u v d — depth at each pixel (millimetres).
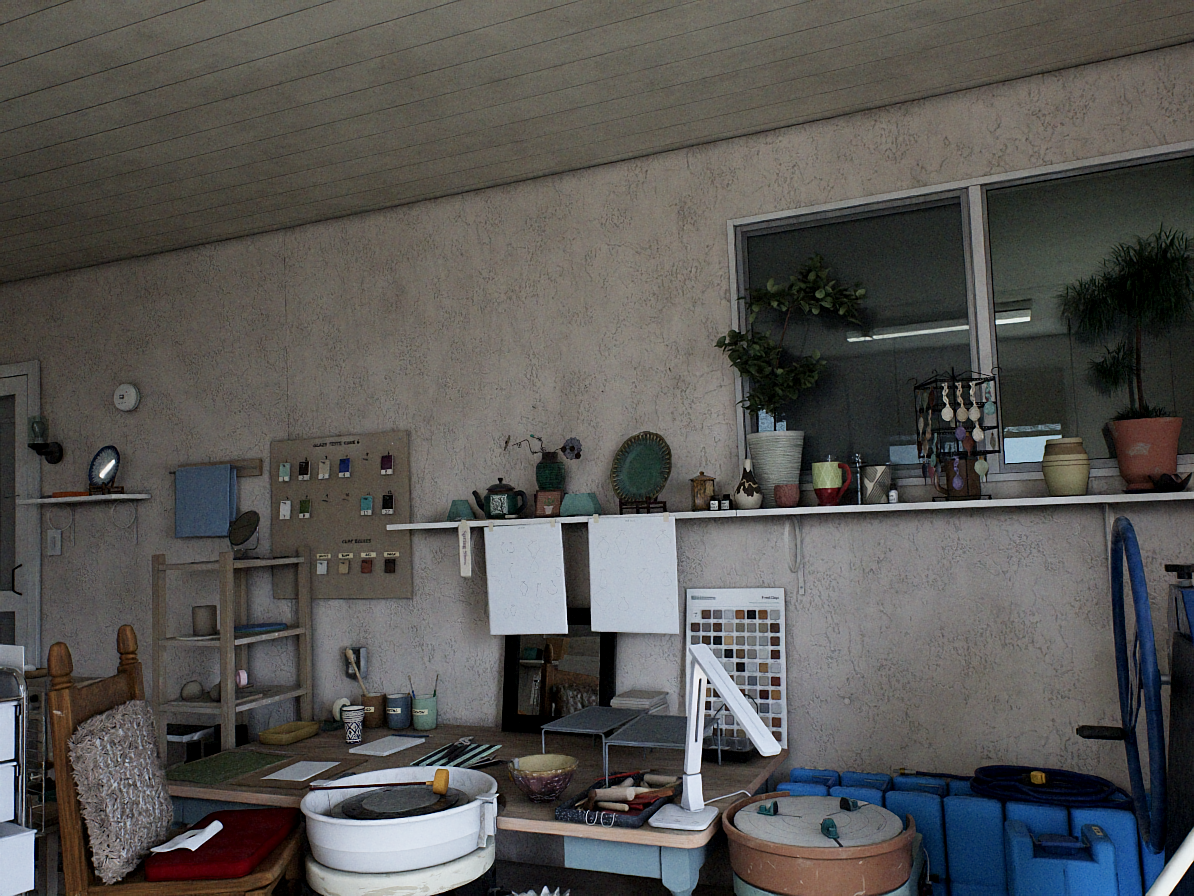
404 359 3816
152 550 4319
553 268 3565
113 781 2250
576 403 3500
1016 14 2558
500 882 3322
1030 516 2875
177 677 4224
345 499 3859
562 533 3499
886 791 2869
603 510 3439
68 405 4580
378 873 2351
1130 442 2643
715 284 3306
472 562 3439
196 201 3722
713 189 3325
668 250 3381
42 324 4677
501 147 3301
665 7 2439
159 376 4350
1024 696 2862
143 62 2621
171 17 2400
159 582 3660
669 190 3392
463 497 3678
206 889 2195
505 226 3656
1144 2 2531
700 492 3129
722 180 3311
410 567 3741
